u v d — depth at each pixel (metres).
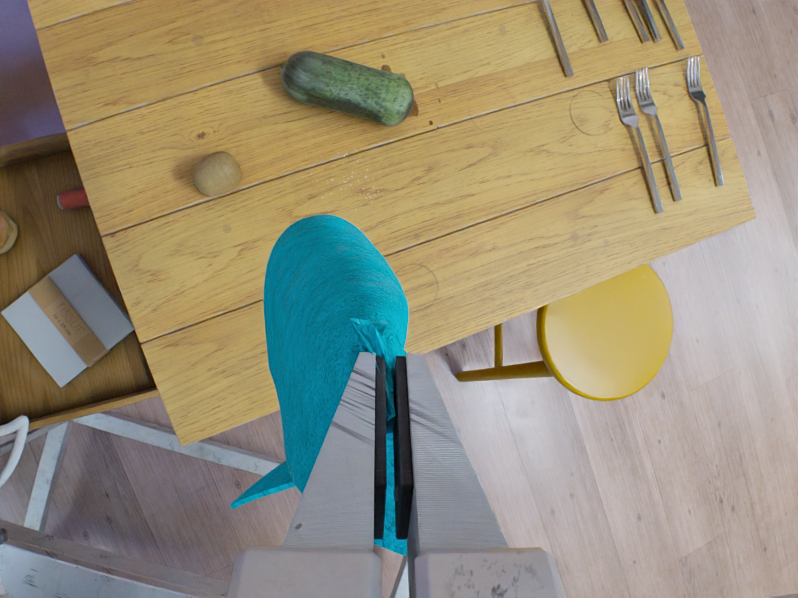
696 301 1.510
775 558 1.576
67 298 0.753
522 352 1.399
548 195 0.617
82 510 1.178
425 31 0.589
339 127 0.569
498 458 1.383
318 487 0.074
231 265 0.546
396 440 0.093
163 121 0.533
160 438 1.088
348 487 0.074
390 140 0.581
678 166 0.654
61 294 0.750
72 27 0.514
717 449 1.524
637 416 1.468
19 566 0.513
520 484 1.395
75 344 0.753
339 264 0.183
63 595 0.522
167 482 1.219
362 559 0.061
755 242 1.558
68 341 0.751
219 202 0.544
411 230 0.584
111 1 0.522
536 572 0.061
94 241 0.775
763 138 1.571
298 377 0.152
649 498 1.475
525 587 0.059
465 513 0.071
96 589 0.529
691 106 0.660
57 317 0.748
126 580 0.536
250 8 0.551
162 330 0.531
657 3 0.646
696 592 1.511
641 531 1.470
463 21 0.598
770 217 1.572
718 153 0.667
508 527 1.388
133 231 0.527
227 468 1.247
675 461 1.493
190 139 0.538
